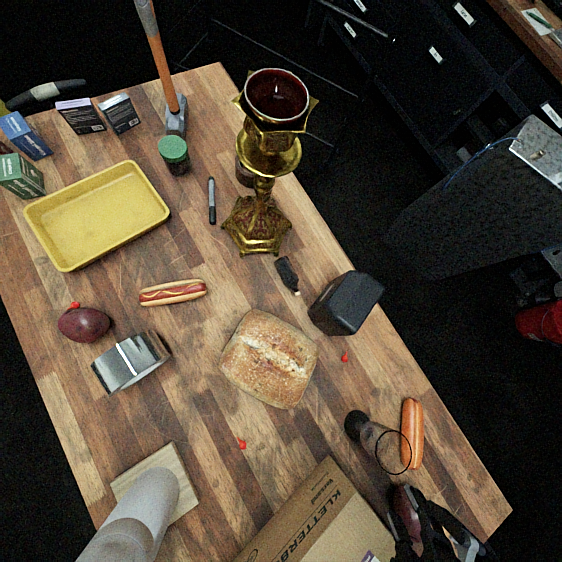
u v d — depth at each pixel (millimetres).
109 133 651
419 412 559
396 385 597
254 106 307
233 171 676
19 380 1188
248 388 484
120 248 583
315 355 524
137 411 508
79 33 1723
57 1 1757
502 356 1582
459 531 265
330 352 594
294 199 682
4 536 1048
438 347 1535
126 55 1734
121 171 612
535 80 1106
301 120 306
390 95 1704
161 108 693
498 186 974
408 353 621
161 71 538
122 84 1672
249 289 603
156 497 397
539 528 1361
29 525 1067
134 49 1757
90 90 1626
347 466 539
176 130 637
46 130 629
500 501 567
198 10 1934
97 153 633
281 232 613
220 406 532
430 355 1515
